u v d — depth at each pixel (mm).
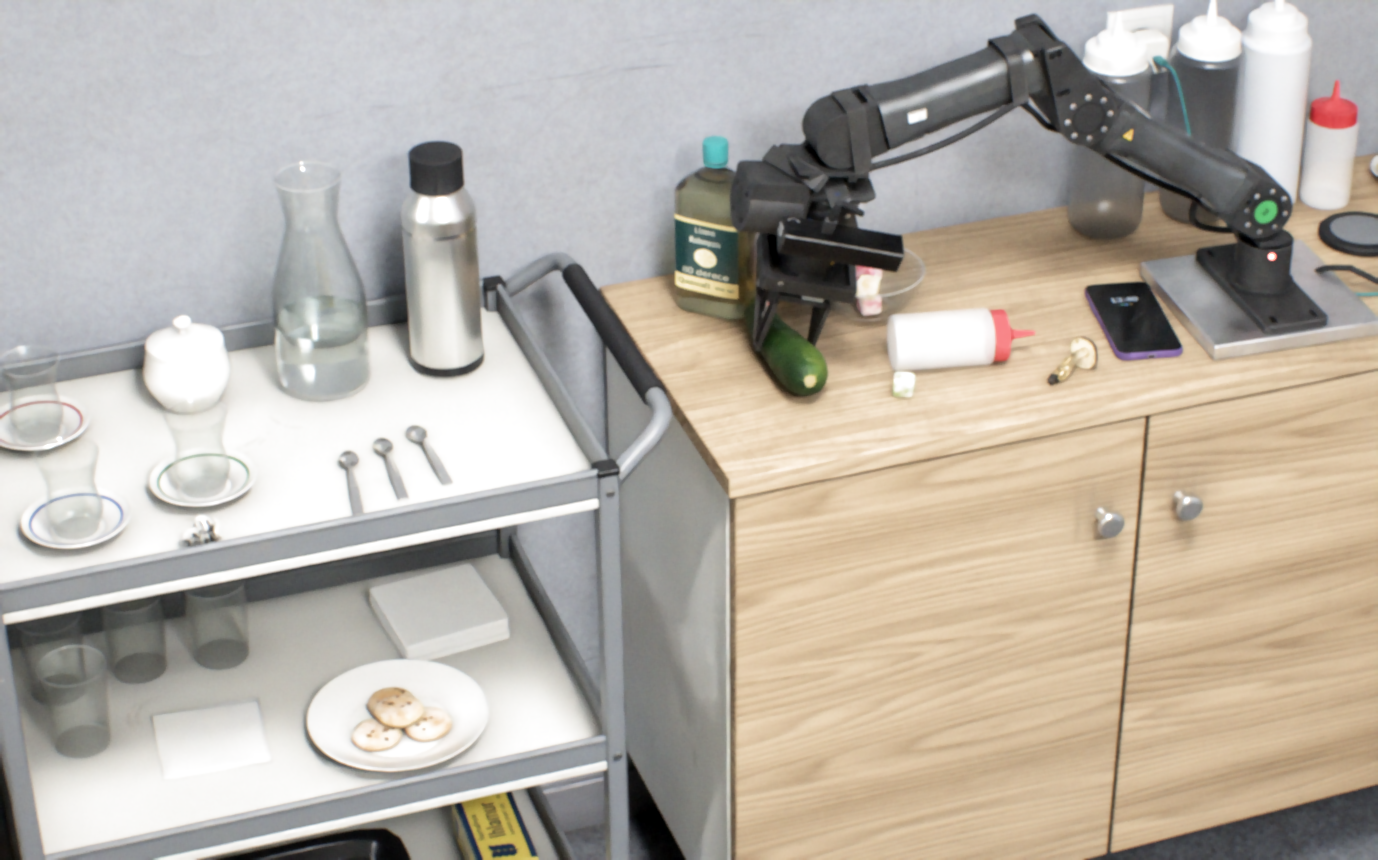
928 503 2899
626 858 2985
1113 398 2921
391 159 2988
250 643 3096
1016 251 3198
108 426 2870
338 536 2668
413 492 2760
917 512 2900
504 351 2994
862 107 2801
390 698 2962
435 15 2923
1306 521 3093
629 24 3004
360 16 2895
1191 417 2962
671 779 3247
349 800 2827
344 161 2970
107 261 2934
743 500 2817
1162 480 2992
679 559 3043
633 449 2747
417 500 2748
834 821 3075
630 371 2825
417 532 2697
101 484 2777
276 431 2860
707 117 3093
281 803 2859
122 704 3002
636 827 3520
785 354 2908
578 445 2832
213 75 2872
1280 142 3216
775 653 2929
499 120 3008
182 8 2824
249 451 2827
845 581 2913
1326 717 3259
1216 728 3206
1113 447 2946
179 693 3018
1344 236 3203
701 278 3050
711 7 3027
